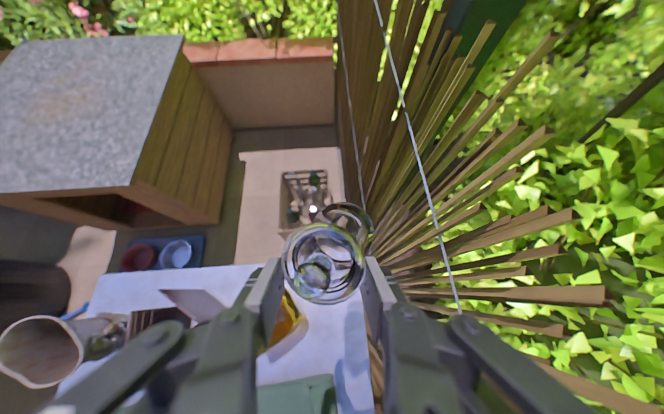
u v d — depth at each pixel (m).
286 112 1.414
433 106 0.190
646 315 0.258
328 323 0.345
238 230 1.224
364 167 0.550
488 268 0.579
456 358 0.059
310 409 0.271
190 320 0.343
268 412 0.287
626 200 0.313
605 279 0.307
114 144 0.689
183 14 1.260
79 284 1.108
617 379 0.303
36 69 0.839
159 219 1.184
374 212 0.486
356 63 0.576
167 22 1.245
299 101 1.340
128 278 0.373
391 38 0.286
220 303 0.353
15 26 1.215
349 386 0.312
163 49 0.888
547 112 0.921
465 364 0.059
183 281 0.371
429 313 1.048
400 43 0.256
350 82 0.684
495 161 0.673
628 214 0.251
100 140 0.696
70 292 1.088
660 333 0.261
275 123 1.499
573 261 0.347
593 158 0.296
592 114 0.540
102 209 1.147
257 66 1.117
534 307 0.327
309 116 1.460
